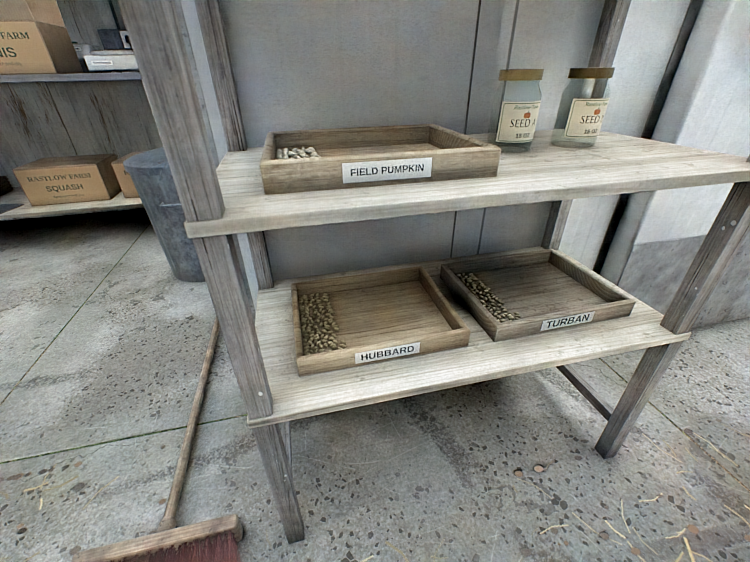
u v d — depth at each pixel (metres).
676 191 0.959
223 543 0.713
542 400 1.068
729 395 1.072
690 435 0.959
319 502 0.827
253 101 0.696
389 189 0.450
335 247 0.902
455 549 0.742
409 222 0.914
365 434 0.979
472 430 0.984
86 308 1.535
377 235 0.912
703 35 0.787
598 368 1.177
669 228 1.025
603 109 0.622
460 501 0.824
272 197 0.430
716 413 1.018
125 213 2.579
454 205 0.423
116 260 1.927
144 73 0.295
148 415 1.047
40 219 2.502
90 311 1.514
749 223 0.566
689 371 1.158
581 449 0.930
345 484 0.862
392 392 0.574
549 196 0.448
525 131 0.608
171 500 0.789
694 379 1.129
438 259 0.971
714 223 0.593
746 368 1.165
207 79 0.661
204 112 0.685
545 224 1.019
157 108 0.309
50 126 2.250
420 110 0.778
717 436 0.955
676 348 0.709
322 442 0.961
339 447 0.947
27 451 0.953
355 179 0.453
